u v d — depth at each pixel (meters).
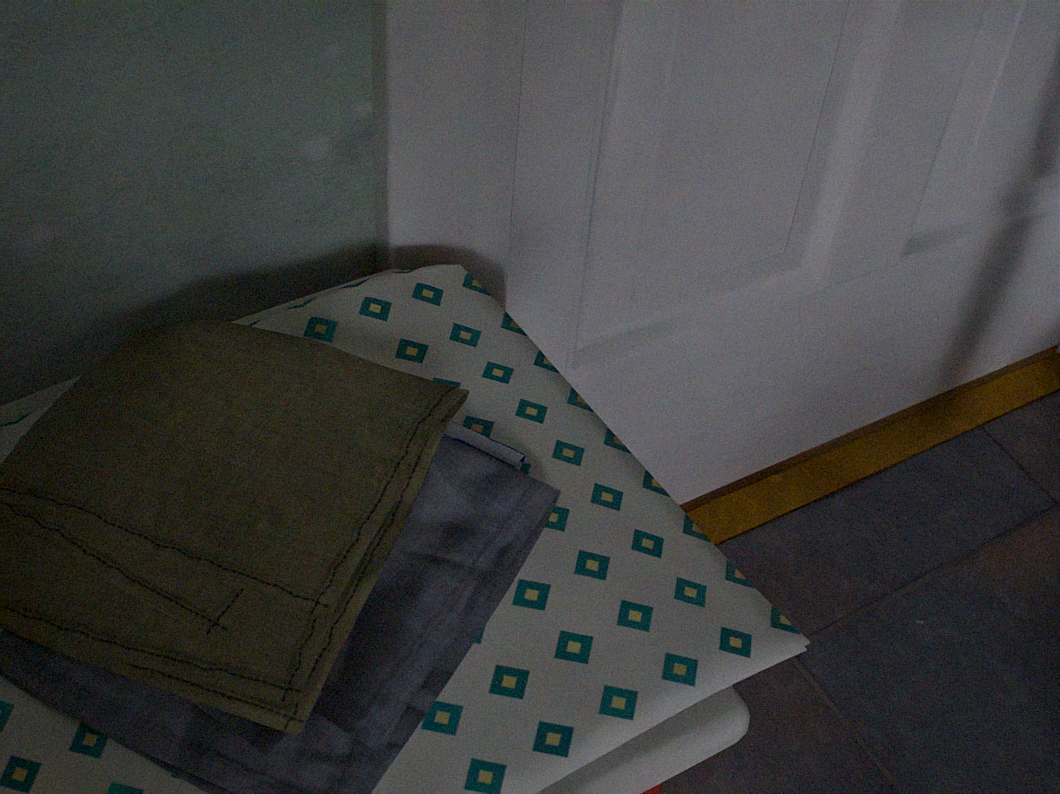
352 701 0.397
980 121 0.923
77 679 0.391
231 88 0.467
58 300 0.495
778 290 0.952
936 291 1.078
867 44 0.793
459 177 0.552
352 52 0.486
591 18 0.640
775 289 0.951
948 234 1.028
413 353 0.504
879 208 0.931
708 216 0.833
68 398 0.459
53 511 0.415
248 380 0.463
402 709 0.400
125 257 0.499
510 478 0.453
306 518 0.431
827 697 1.015
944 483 1.176
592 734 0.406
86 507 0.418
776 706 1.003
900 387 1.179
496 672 0.417
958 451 1.206
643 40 0.685
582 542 0.454
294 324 0.509
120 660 0.395
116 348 0.485
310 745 0.387
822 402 1.115
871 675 1.032
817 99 0.799
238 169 0.500
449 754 0.396
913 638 1.060
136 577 0.410
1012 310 1.191
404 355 0.503
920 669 1.041
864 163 0.877
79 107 0.433
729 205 0.836
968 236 1.040
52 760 0.377
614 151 0.748
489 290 0.625
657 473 1.047
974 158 0.955
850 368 1.096
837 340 1.047
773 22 0.720
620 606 0.438
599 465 0.486
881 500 1.153
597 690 0.416
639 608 0.439
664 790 0.946
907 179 0.922
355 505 0.438
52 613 0.399
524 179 0.708
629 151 0.751
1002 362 1.269
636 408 0.957
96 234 0.482
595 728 0.407
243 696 0.391
